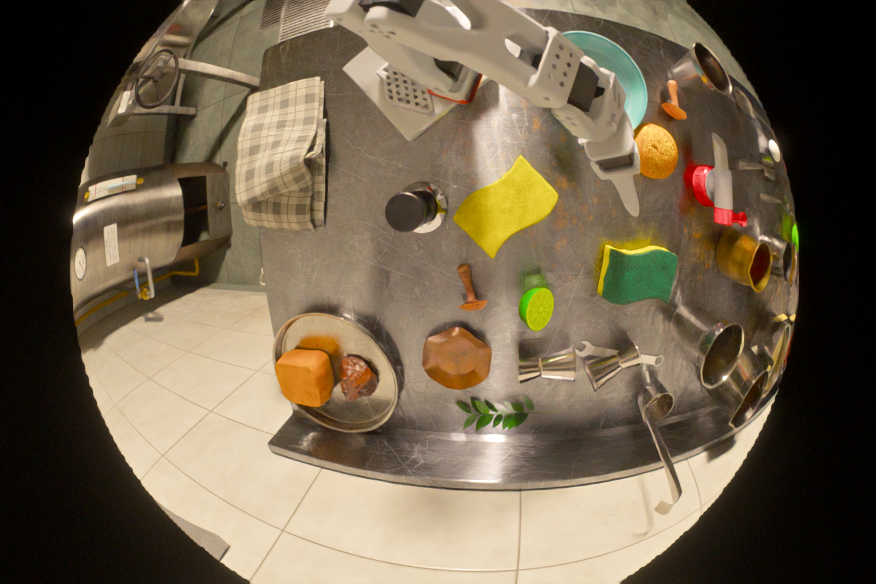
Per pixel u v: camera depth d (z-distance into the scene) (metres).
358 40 0.383
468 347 0.455
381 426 0.513
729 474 0.211
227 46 1.233
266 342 0.888
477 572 0.250
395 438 0.493
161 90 1.131
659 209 0.371
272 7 1.148
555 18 0.334
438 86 0.249
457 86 0.273
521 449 0.451
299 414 0.535
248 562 0.196
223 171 1.365
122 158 0.967
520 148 0.388
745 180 0.322
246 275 1.487
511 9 0.156
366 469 0.420
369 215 0.437
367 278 0.457
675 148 0.321
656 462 0.348
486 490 0.401
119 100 0.501
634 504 0.301
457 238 0.426
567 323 0.427
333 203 0.441
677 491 0.209
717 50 0.783
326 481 0.412
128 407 0.421
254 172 0.397
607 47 0.319
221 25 1.202
